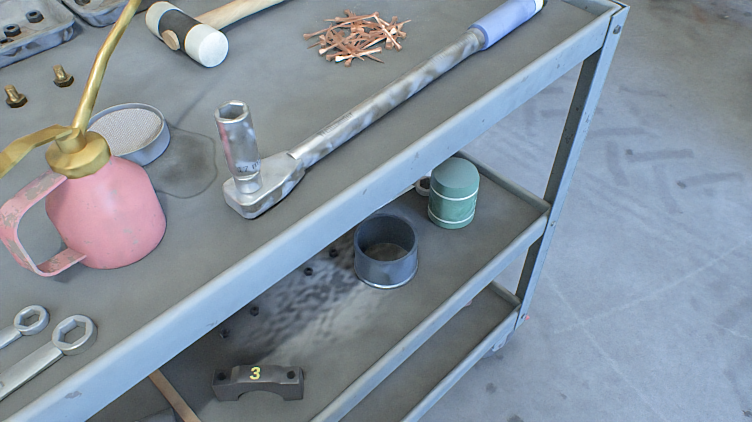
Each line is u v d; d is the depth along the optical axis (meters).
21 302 0.444
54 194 0.428
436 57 0.606
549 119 1.853
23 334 0.423
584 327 1.353
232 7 0.680
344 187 0.520
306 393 0.761
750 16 2.241
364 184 0.500
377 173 0.507
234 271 0.439
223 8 0.676
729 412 1.216
